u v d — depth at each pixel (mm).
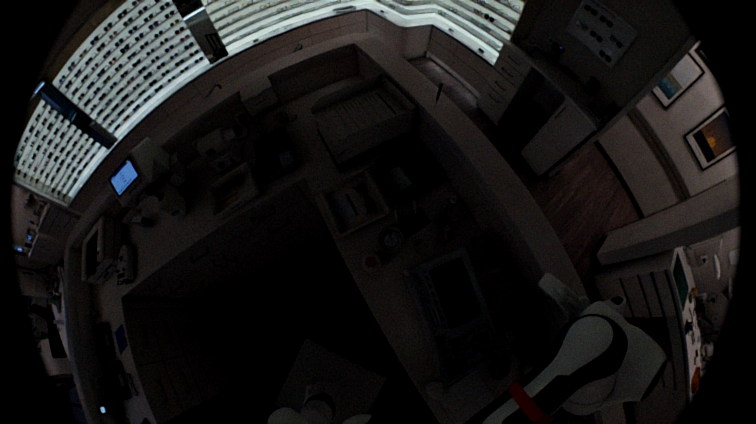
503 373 558
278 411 398
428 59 2511
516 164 1897
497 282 636
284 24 2091
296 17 2083
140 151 501
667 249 687
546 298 522
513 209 550
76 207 1433
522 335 606
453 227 756
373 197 796
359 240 745
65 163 1039
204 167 877
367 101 802
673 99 704
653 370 80
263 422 1115
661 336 732
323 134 825
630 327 151
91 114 1090
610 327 136
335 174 837
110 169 1701
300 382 700
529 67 1266
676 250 635
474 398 528
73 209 1390
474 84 2082
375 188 780
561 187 1809
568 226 1657
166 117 1939
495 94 1774
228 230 852
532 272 555
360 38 875
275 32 2042
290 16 1961
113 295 621
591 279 1455
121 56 947
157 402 497
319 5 2062
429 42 2276
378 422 264
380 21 2186
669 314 577
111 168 1707
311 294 1516
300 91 981
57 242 1240
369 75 960
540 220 536
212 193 792
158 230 761
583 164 1926
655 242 796
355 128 750
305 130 923
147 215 792
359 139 711
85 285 562
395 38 2173
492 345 505
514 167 1884
